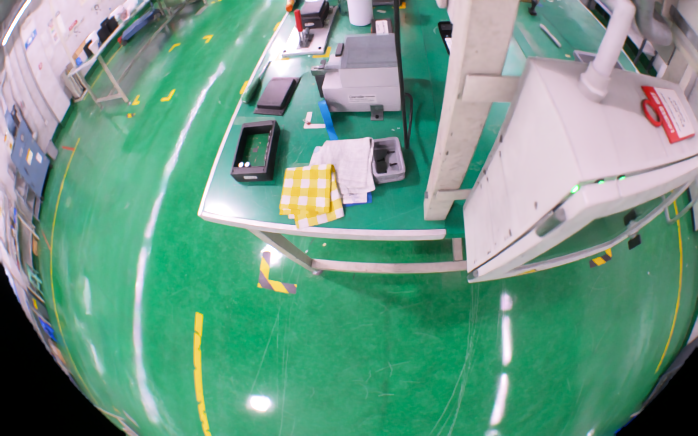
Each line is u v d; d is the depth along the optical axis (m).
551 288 0.935
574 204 0.122
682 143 0.112
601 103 0.152
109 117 2.050
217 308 0.993
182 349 0.780
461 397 0.659
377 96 0.605
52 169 1.616
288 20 0.987
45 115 1.678
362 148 0.549
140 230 1.245
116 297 0.870
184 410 0.418
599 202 0.109
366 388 0.753
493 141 0.574
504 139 0.248
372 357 0.862
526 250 0.180
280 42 0.888
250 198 0.530
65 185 1.449
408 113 0.641
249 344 0.884
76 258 0.937
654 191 0.109
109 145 1.768
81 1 2.193
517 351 0.767
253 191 0.540
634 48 2.052
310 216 0.498
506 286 1.001
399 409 0.658
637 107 0.146
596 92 0.148
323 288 1.089
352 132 0.619
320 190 0.521
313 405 0.677
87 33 2.693
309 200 0.515
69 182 1.480
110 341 0.556
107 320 0.691
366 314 1.002
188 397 0.530
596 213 0.122
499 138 0.262
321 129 0.631
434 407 0.643
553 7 0.993
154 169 1.561
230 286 1.080
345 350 0.890
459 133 0.276
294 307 1.028
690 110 0.131
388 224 0.481
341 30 0.894
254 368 0.794
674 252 0.670
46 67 1.490
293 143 0.612
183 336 0.841
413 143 0.588
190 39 2.743
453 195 0.383
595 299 0.804
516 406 0.525
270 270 1.146
